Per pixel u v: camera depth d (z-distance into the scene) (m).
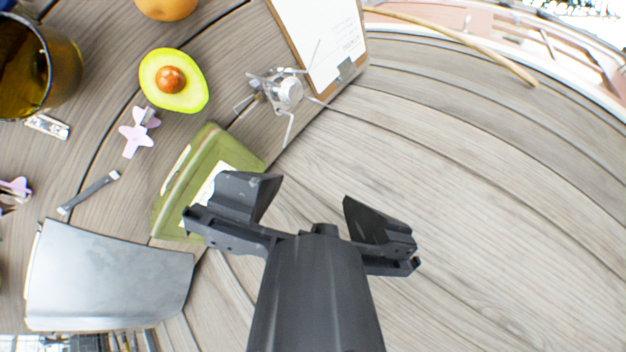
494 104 0.271
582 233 0.100
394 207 0.260
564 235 0.122
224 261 0.304
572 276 0.090
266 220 0.325
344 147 0.344
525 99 0.244
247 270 0.287
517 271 0.145
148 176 0.162
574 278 0.086
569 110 0.178
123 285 0.141
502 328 0.115
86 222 0.096
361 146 0.333
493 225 0.190
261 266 0.283
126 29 0.066
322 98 0.356
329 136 0.371
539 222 0.154
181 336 0.247
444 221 0.223
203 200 0.203
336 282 0.053
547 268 0.121
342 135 0.361
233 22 0.148
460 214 0.218
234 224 0.084
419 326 0.168
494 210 0.198
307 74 0.289
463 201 0.224
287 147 0.398
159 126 0.151
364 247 0.095
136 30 0.075
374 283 0.218
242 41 0.174
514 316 0.118
